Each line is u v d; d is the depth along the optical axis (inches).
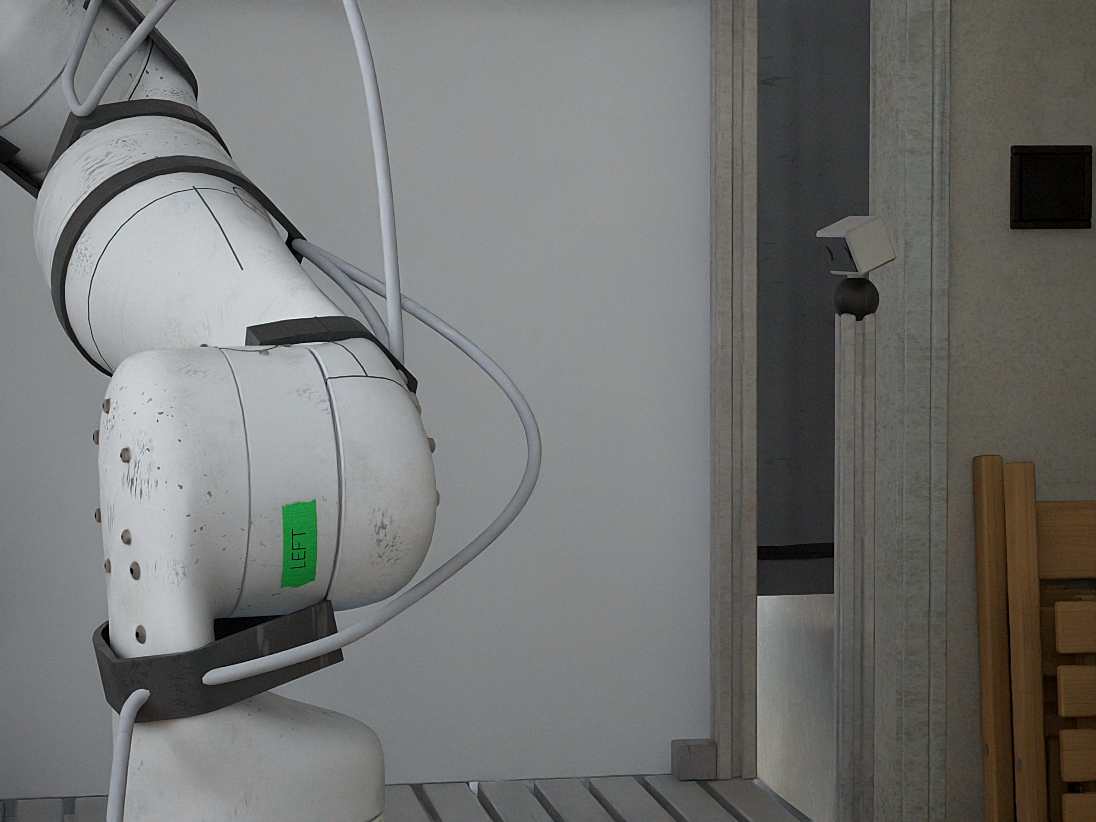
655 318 81.76
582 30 80.82
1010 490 102.10
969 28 104.66
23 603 79.24
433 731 81.48
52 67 49.50
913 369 104.94
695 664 82.67
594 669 82.16
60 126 50.03
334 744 36.49
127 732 34.91
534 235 80.99
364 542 36.23
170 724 35.60
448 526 81.14
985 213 105.25
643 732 82.54
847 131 140.29
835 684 65.92
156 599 35.53
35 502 79.10
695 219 81.76
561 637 81.93
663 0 81.16
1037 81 105.24
